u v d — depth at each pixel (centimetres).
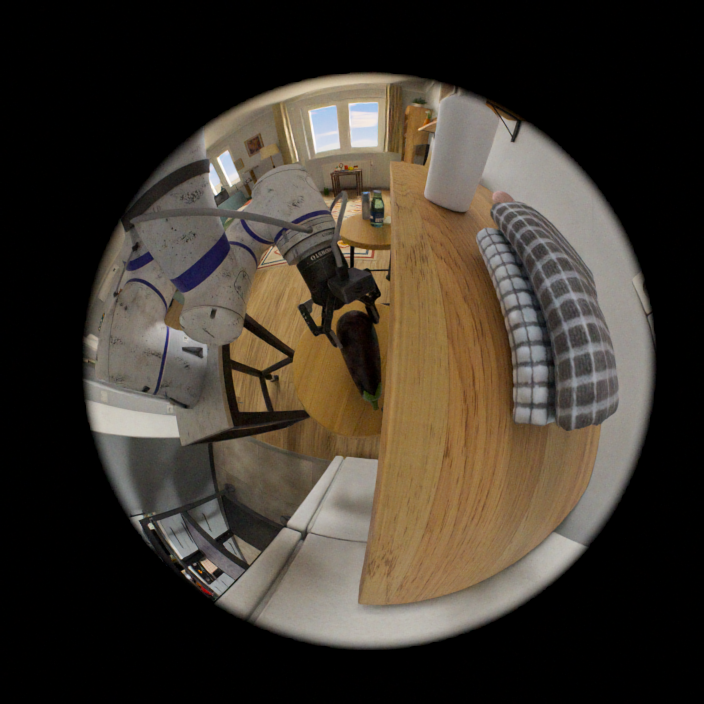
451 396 7.2
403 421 7.0
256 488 77.3
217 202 109.5
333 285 17.2
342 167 133.9
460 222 11.9
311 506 31.5
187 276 6.6
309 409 32.9
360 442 90.1
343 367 35.2
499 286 7.2
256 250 16.8
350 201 169.8
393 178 17.5
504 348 7.9
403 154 101.1
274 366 81.4
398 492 6.1
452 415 7.0
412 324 8.2
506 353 7.8
